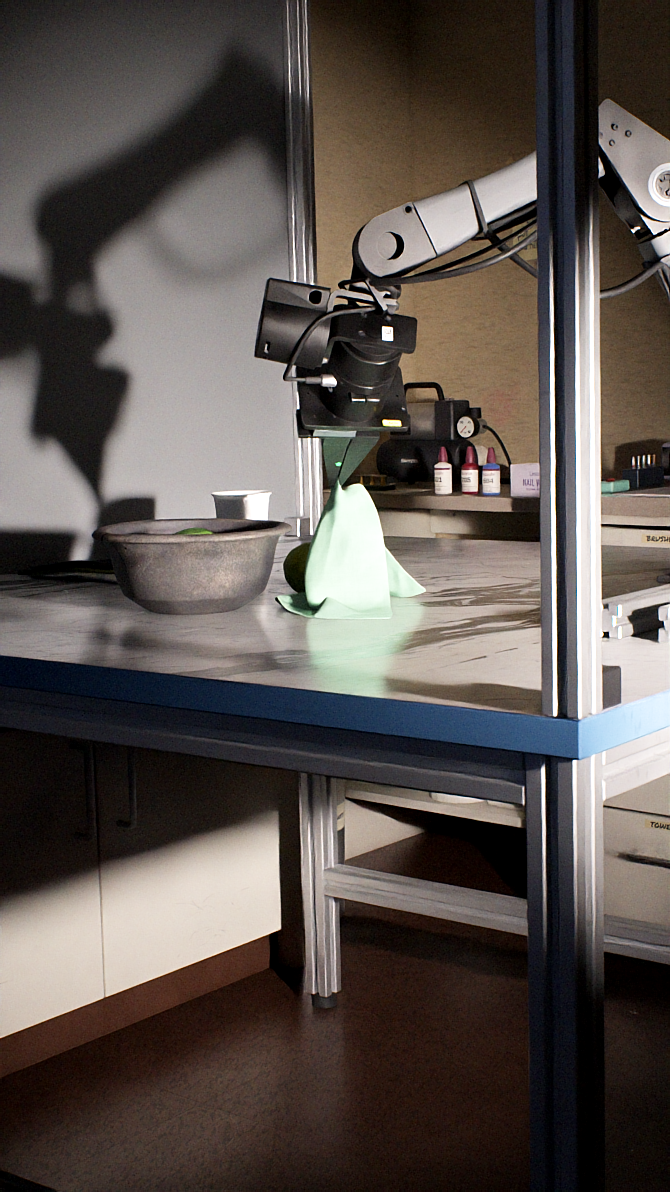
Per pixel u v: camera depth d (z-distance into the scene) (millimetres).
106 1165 2105
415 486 3346
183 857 2552
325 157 3324
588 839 1167
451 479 3114
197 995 2678
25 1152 2147
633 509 2609
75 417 2193
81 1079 2370
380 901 2521
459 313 3500
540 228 1097
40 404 2145
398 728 1211
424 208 1513
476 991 2673
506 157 3387
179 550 1632
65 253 2164
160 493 2326
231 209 2407
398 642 1474
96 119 2193
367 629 1556
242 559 1657
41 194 2126
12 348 2103
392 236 1526
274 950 2812
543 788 1156
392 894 2517
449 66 3448
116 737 1399
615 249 3255
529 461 3432
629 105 3202
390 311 1534
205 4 2342
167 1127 2209
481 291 3460
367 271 1535
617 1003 2607
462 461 3264
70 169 2162
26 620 1675
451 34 3437
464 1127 2187
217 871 2610
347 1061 2409
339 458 1652
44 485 2158
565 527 1111
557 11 1079
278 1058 2426
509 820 3116
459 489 3220
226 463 2429
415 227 1516
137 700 1365
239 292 2431
